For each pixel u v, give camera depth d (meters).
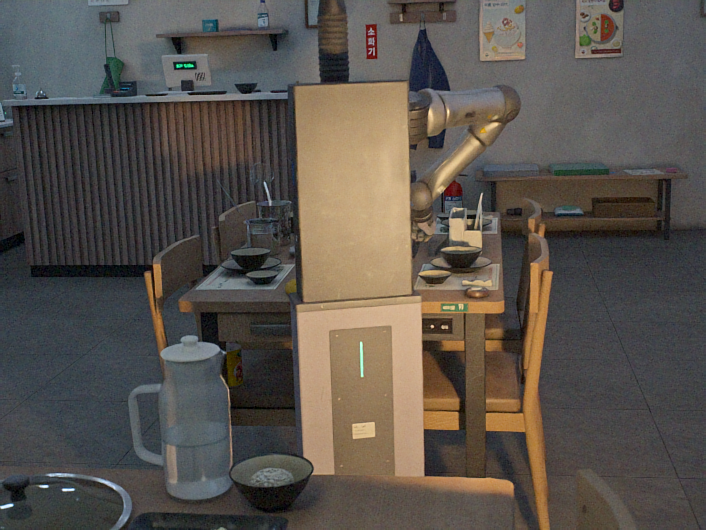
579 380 4.058
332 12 2.107
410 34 7.076
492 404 2.579
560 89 7.022
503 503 1.359
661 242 6.702
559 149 7.110
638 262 6.133
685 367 4.174
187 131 5.930
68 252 6.176
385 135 2.008
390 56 7.126
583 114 7.038
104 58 7.398
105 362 4.495
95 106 5.958
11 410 3.925
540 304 2.524
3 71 7.519
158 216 6.064
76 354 4.628
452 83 7.110
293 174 2.029
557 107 7.051
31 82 7.509
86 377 4.295
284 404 2.658
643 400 3.812
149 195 6.044
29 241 6.194
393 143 2.014
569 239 6.900
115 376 4.296
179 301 2.516
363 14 7.089
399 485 1.424
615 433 3.504
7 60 7.497
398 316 2.074
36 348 4.744
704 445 3.378
